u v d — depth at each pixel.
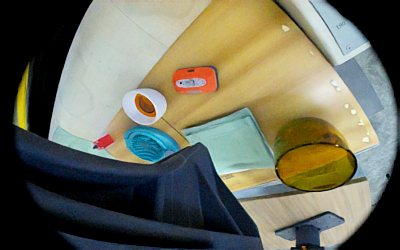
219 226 0.063
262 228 0.476
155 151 0.333
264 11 0.162
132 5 0.167
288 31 0.165
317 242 0.340
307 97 0.196
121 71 0.239
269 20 0.165
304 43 0.166
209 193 0.076
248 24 0.174
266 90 0.209
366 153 1.054
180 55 0.220
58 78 0.394
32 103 0.344
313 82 0.185
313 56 0.170
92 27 0.195
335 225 0.359
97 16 0.184
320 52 0.166
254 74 0.203
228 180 0.325
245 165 0.266
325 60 0.168
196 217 0.067
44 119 0.503
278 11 0.157
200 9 0.180
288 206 0.386
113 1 0.166
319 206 0.354
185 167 0.082
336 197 0.324
